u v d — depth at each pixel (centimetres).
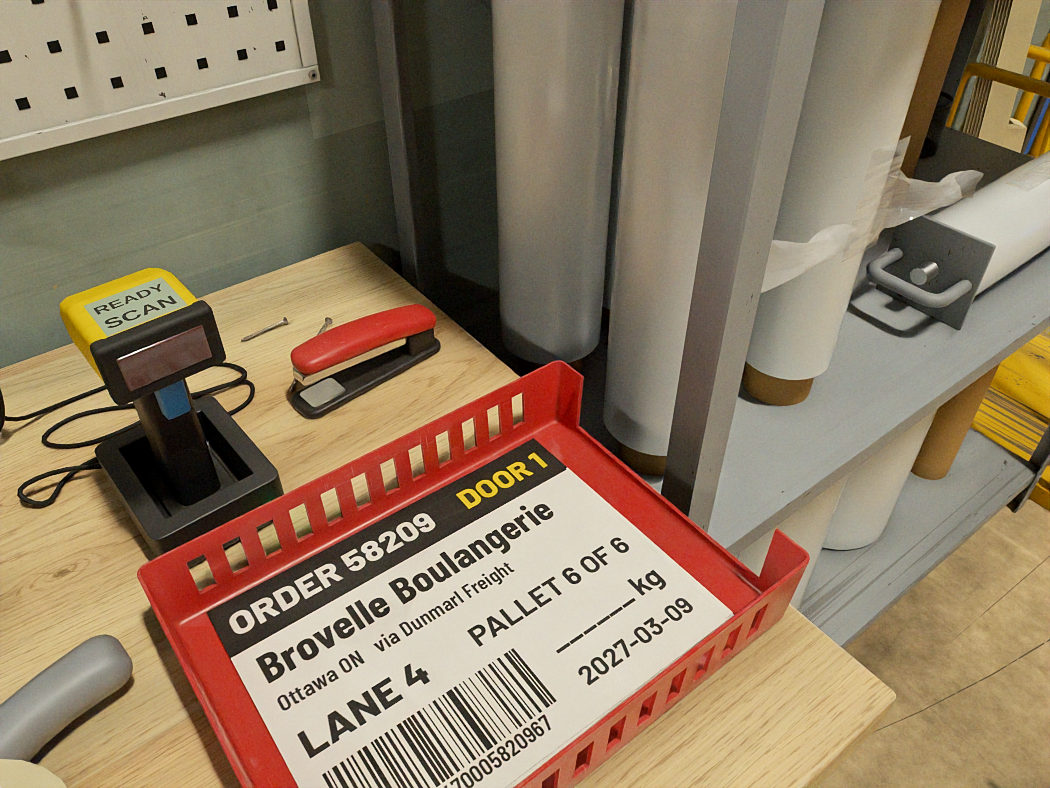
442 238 105.9
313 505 58.3
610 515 62.5
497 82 79.5
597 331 98.6
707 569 59.1
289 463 67.5
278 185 88.0
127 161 77.2
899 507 166.1
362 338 71.1
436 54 91.4
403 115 89.1
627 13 82.7
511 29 74.3
